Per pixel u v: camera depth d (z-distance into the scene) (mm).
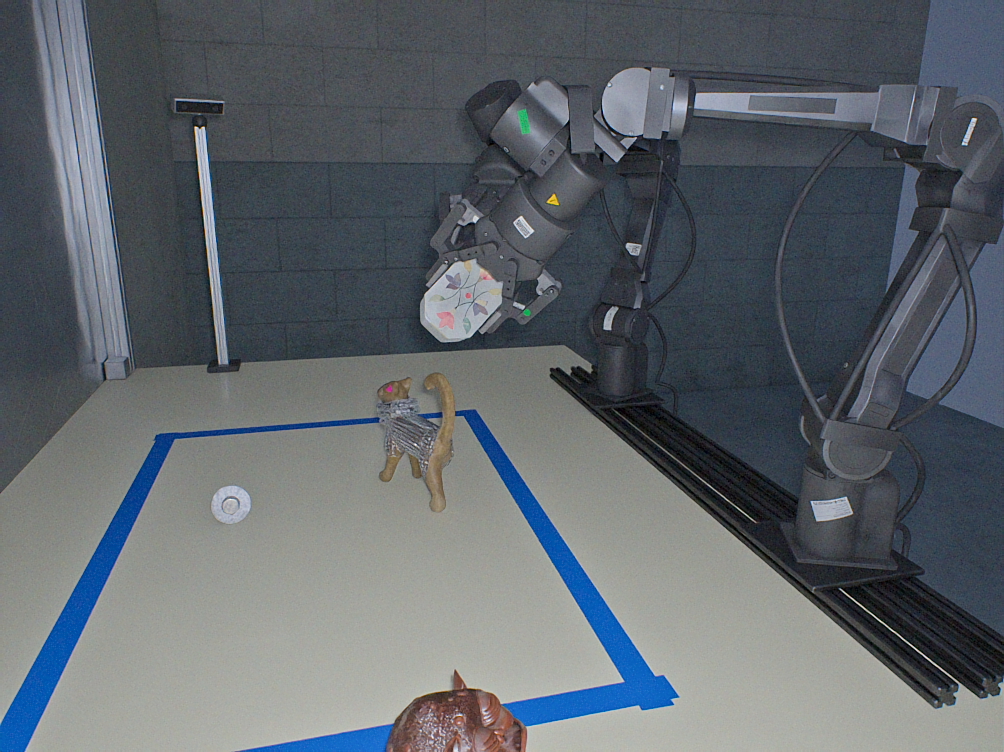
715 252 3576
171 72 2803
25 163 1057
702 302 3634
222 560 758
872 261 3811
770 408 3497
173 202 2832
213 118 2881
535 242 683
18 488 922
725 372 3778
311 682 580
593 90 3215
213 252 1405
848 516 700
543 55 3122
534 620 662
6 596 691
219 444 1074
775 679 587
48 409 1087
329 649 620
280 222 3049
